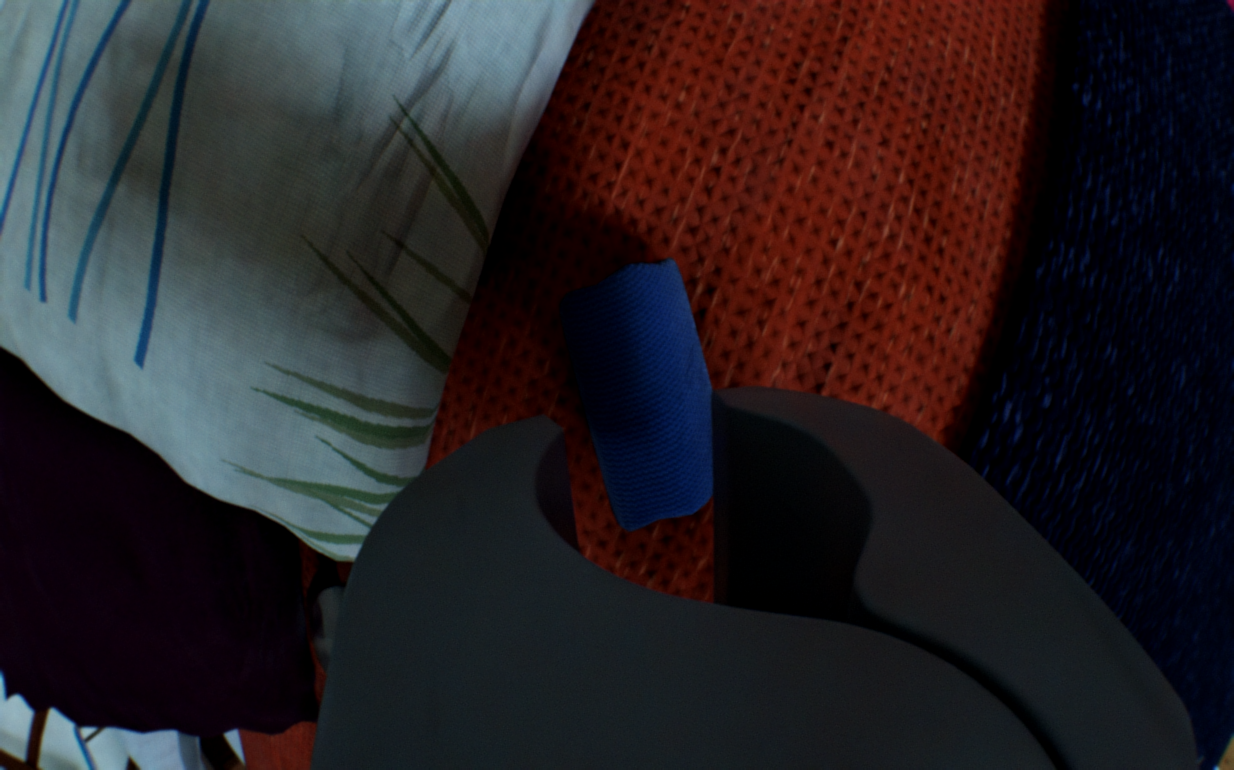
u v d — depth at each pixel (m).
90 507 0.134
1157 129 0.136
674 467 0.181
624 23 0.223
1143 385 0.160
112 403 0.103
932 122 0.197
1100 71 0.145
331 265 0.127
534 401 0.250
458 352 0.258
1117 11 0.131
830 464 0.057
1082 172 0.160
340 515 0.161
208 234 0.102
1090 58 0.147
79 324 0.082
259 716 0.257
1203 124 0.112
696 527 0.237
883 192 0.205
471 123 0.151
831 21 0.204
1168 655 0.150
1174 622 0.149
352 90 0.120
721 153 0.219
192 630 0.196
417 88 0.133
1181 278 0.141
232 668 0.230
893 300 0.206
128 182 0.082
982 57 0.186
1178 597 0.149
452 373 0.260
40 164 0.056
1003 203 0.190
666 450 0.181
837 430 0.062
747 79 0.213
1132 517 0.166
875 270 0.207
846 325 0.213
